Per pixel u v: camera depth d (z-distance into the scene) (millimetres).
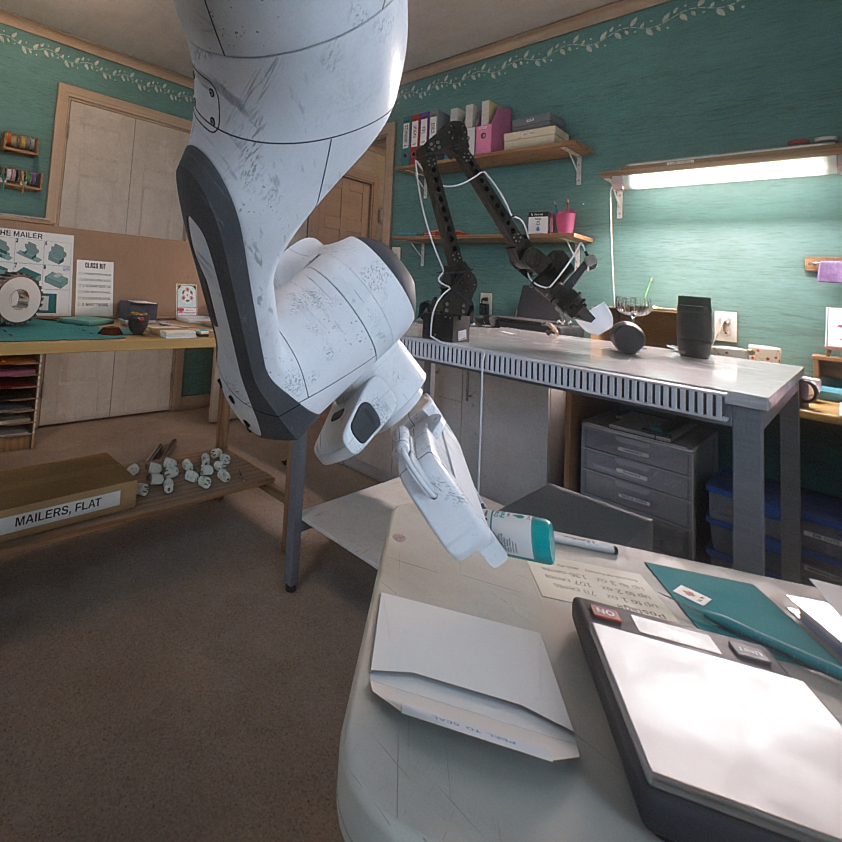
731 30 2106
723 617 476
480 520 376
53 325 1634
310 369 360
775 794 280
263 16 187
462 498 380
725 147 2084
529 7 2523
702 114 2154
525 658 415
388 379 452
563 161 2585
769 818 268
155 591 1629
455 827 283
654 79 2305
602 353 1321
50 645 1368
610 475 1832
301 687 1292
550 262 1372
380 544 1568
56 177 3189
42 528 1513
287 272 474
